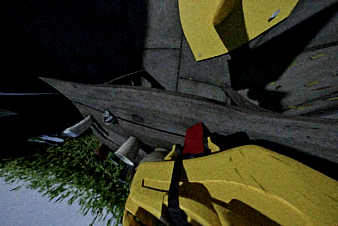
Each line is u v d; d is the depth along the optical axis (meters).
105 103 0.250
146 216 0.073
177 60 0.726
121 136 0.344
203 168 0.084
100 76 1.096
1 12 0.996
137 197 0.081
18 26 1.031
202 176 0.075
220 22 0.448
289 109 0.644
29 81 1.564
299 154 0.152
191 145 0.151
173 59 0.731
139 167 0.134
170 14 0.505
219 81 0.706
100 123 0.359
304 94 0.579
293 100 0.605
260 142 0.159
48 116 1.777
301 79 0.539
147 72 0.883
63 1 0.706
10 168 1.380
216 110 0.155
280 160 0.059
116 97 0.217
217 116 0.161
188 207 0.050
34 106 1.654
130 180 0.299
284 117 0.126
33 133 1.730
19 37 1.135
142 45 0.705
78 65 1.098
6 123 1.566
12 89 1.527
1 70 1.473
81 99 0.309
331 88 0.551
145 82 0.962
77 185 1.119
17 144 1.677
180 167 0.098
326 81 0.536
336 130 0.118
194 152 0.132
